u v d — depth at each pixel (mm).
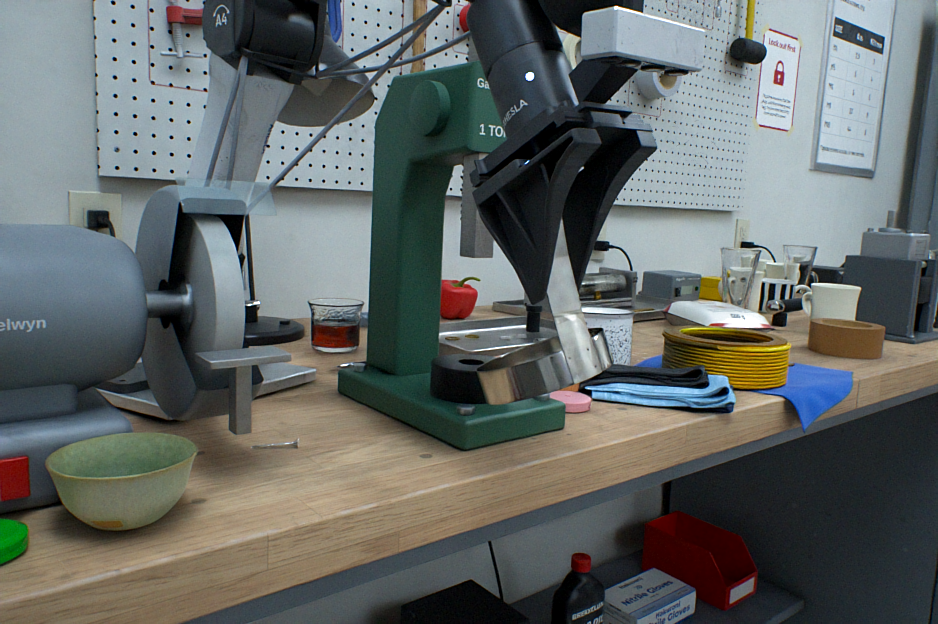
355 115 960
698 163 1957
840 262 2614
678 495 2043
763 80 2144
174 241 607
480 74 663
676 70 449
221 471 571
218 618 519
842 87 2440
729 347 905
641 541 2067
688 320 1325
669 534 1802
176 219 553
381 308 797
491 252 709
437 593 1395
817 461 1733
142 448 512
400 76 749
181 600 443
